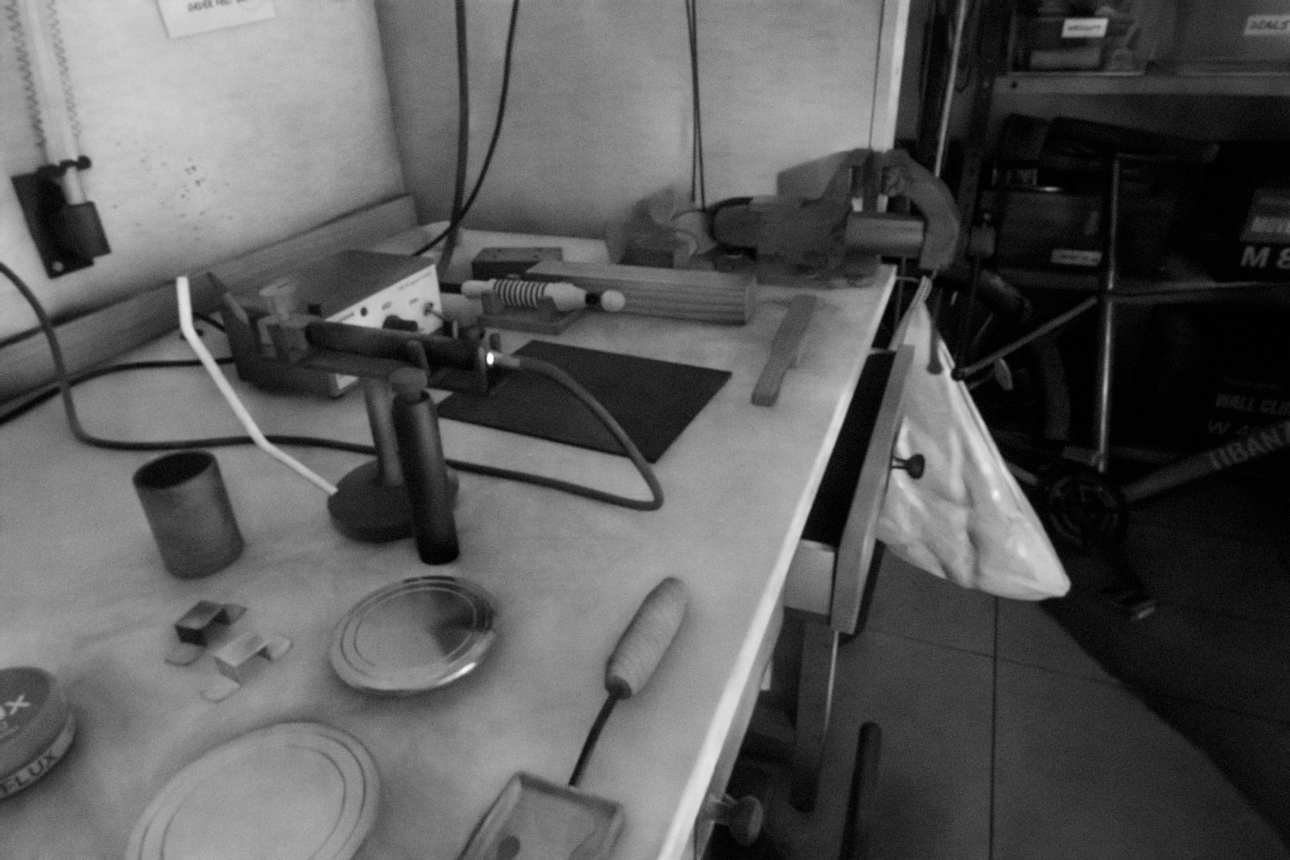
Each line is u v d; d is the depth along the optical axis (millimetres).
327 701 393
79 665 420
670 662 408
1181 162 2003
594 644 421
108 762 366
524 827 328
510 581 468
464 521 523
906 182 836
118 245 797
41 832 336
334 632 411
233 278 900
